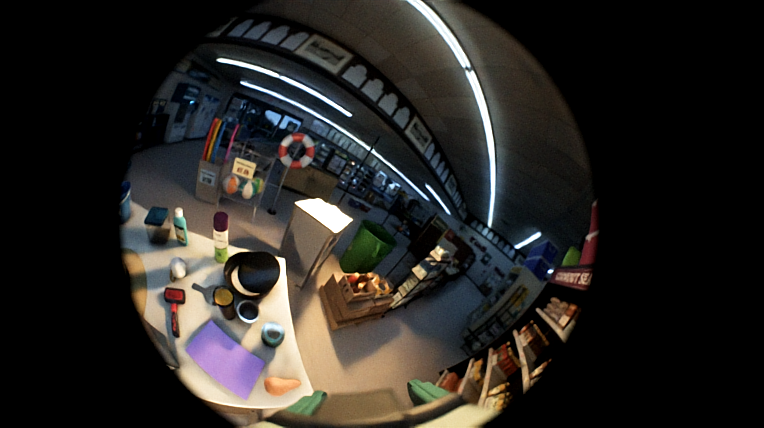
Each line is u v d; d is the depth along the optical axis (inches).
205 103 56.46
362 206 236.90
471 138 86.40
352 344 38.85
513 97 19.93
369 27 26.22
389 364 34.46
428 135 126.87
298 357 11.16
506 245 209.27
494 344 21.41
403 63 52.37
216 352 4.39
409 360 38.19
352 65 63.40
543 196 44.87
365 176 322.07
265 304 15.51
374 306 46.41
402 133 115.47
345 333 42.41
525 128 28.03
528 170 49.16
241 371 4.69
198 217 37.13
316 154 253.98
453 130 96.62
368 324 51.54
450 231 78.20
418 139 125.17
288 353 10.96
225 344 6.21
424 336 55.57
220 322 8.17
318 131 215.57
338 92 89.39
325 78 70.76
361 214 214.22
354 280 43.99
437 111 86.79
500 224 186.71
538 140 23.34
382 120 110.77
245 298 13.44
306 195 146.84
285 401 4.20
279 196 110.93
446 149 140.10
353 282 44.32
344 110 123.16
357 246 71.73
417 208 465.75
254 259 19.26
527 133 29.07
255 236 58.38
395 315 64.24
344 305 40.34
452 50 21.87
